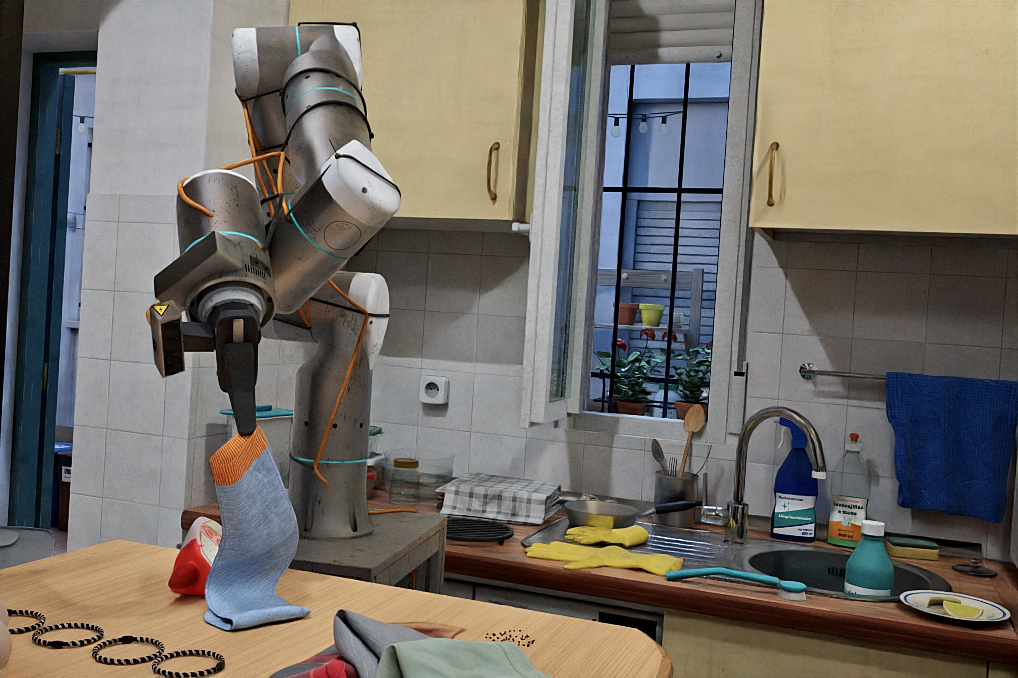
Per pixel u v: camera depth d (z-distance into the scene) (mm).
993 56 1805
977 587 1863
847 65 1893
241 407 992
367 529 1613
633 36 2502
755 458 2286
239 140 2190
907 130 1855
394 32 2227
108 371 2158
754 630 1703
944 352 2149
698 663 1736
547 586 1805
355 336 1580
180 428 2091
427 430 2574
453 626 960
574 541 2020
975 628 1593
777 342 2270
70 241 5926
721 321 2338
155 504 2113
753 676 1704
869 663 1639
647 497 2373
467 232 2538
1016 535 1994
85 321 2181
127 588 1015
